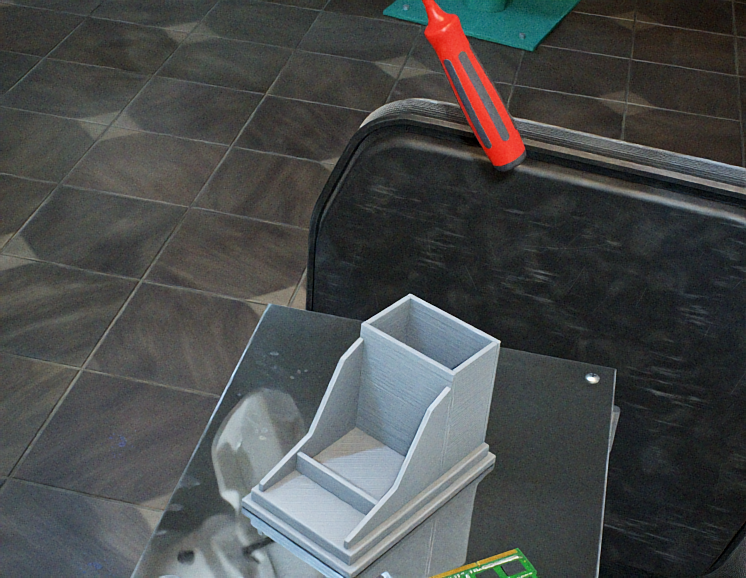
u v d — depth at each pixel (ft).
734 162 10.077
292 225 8.789
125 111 9.999
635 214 3.170
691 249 3.174
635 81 11.216
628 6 12.702
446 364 2.283
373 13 12.041
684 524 3.717
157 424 6.963
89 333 7.592
